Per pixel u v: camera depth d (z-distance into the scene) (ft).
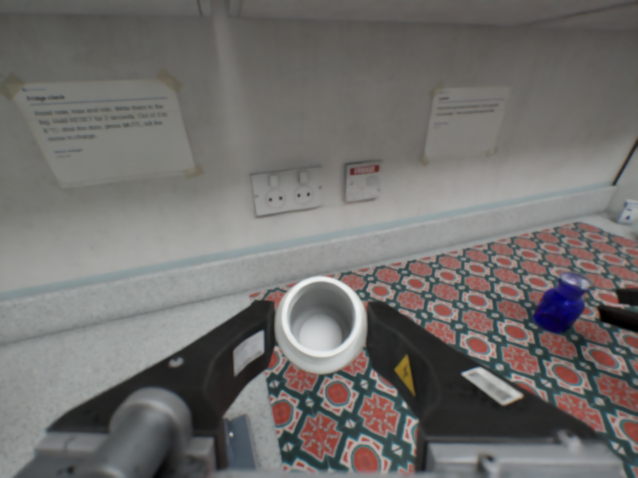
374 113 1.728
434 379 0.261
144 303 1.788
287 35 1.386
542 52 1.881
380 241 2.163
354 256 2.157
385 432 1.156
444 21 1.530
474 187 2.315
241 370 0.351
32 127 1.251
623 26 1.813
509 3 1.198
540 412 0.220
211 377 0.279
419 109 1.809
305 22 1.382
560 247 2.365
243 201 1.748
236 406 1.275
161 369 0.274
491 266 2.158
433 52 1.653
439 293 1.903
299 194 1.828
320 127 1.667
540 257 2.243
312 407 1.257
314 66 1.494
